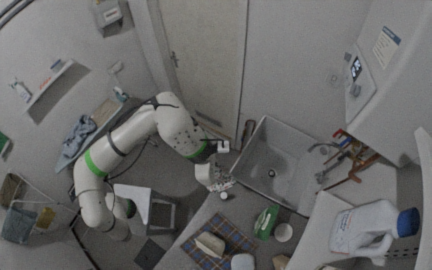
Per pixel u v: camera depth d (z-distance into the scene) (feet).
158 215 4.790
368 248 0.479
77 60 2.812
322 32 1.669
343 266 0.711
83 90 3.422
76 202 3.560
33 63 1.569
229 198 2.510
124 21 3.489
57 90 2.584
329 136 3.003
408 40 0.287
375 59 0.714
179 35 3.776
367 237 0.561
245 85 3.514
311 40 1.882
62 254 2.128
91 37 2.849
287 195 3.375
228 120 5.690
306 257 0.861
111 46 3.610
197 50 3.900
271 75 2.887
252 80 3.279
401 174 0.733
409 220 0.262
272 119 3.669
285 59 2.438
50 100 2.463
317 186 2.621
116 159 1.424
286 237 2.012
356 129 0.917
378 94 0.641
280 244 1.971
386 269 0.319
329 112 2.603
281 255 1.768
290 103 3.108
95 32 2.873
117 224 1.476
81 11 2.108
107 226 1.178
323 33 1.670
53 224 2.872
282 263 1.455
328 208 1.090
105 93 4.240
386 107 0.622
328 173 2.623
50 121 2.641
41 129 2.387
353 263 0.693
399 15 0.311
